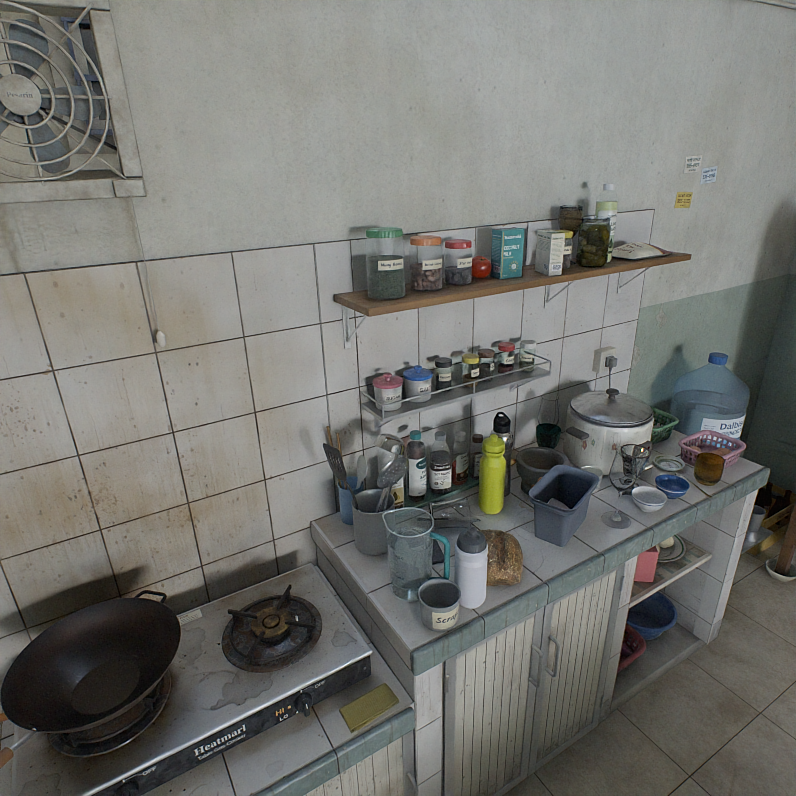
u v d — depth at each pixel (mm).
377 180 1375
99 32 985
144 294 1178
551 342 1891
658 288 2115
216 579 1506
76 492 1239
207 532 1444
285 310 1354
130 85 1052
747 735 1821
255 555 1546
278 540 1570
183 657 1246
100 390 1195
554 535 1458
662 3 1662
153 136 1098
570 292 1858
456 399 1576
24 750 1055
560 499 1608
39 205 1040
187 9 1059
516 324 1777
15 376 1105
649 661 2027
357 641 1274
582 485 1554
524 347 1716
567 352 1951
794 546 2414
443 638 1196
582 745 1805
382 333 1522
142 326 1196
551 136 1610
